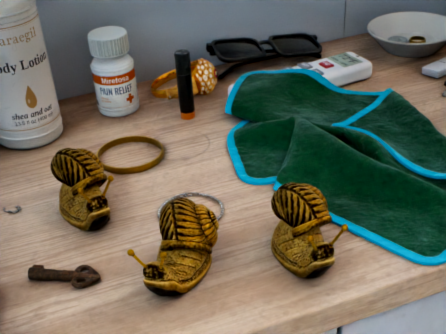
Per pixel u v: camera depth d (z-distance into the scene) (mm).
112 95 722
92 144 697
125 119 735
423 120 670
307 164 613
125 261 546
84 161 569
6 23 616
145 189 626
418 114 681
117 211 601
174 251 506
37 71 655
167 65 810
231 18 808
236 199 605
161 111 746
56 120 697
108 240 569
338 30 872
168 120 728
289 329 492
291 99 723
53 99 686
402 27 860
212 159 661
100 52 697
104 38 690
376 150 624
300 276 514
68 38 749
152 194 619
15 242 573
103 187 633
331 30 868
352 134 642
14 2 612
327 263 491
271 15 825
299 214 505
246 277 523
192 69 791
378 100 721
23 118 671
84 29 750
